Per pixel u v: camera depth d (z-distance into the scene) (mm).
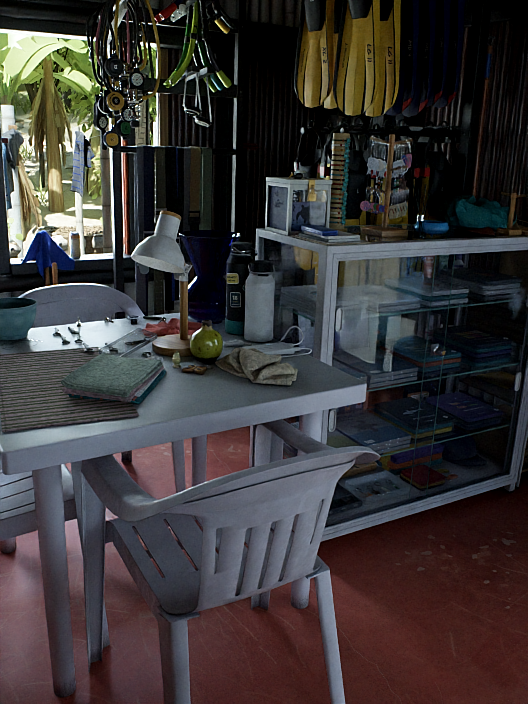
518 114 2836
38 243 3239
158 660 1744
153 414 1495
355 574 2132
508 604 2005
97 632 1703
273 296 2052
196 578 1443
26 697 1607
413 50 2464
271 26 3525
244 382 1717
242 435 3134
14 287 3232
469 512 2521
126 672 1700
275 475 1197
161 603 1345
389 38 2442
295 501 1282
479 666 1755
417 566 2182
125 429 1413
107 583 2046
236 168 3356
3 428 1386
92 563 1623
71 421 1433
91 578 1637
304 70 2713
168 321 2278
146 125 3941
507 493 2671
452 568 2176
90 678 1675
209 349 1833
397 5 2395
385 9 2418
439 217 2589
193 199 3285
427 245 2089
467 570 2167
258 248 2266
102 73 2603
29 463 1319
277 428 1647
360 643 1830
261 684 1677
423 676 1717
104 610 1754
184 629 1316
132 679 1678
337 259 1940
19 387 1618
